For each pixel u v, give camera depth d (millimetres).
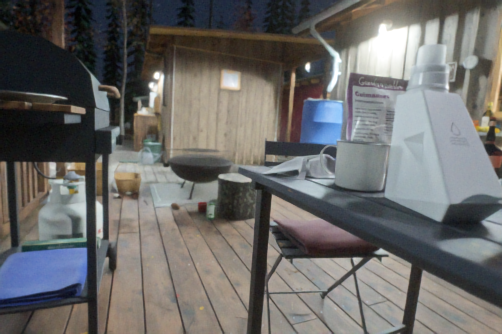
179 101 5430
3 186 1705
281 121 11456
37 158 877
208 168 2969
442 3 2881
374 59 3713
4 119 830
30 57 832
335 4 3700
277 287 1479
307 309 1310
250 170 617
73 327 1093
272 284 1504
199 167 2990
